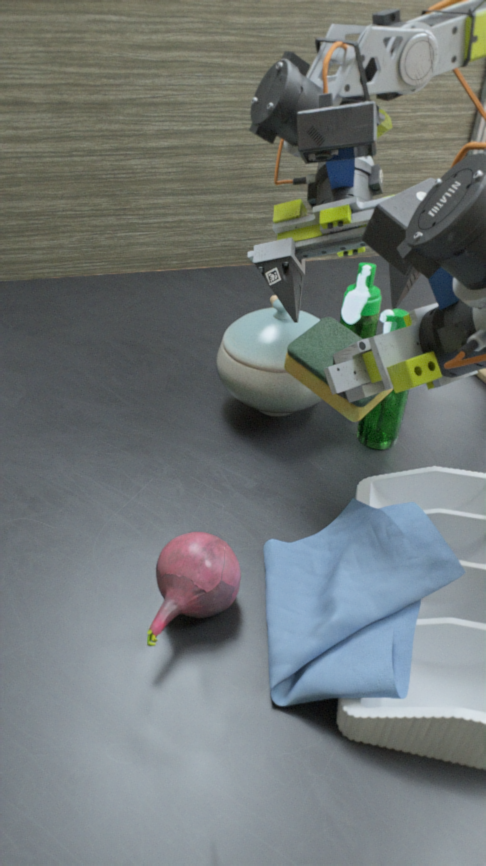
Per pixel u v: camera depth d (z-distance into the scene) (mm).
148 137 998
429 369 411
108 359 855
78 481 636
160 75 948
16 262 1074
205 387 796
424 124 1089
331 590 465
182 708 433
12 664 459
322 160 519
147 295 1044
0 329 927
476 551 526
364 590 455
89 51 907
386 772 399
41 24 874
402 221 383
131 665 460
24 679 449
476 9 533
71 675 453
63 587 521
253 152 1051
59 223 1050
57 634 482
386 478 587
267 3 921
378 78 536
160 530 579
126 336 914
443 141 1116
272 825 372
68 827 369
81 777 393
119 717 427
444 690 441
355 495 603
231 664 462
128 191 1043
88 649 471
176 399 771
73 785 389
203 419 735
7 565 540
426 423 736
